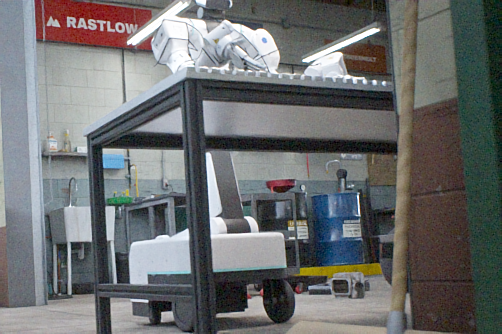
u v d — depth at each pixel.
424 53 1.534
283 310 2.725
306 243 7.482
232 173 2.750
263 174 8.128
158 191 7.503
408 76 1.371
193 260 1.576
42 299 5.023
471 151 0.760
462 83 0.768
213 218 2.655
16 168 4.954
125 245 7.279
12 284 4.872
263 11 8.325
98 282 2.151
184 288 1.617
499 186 0.732
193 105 1.580
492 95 0.739
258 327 2.637
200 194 1.579
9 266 4.873
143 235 7.380
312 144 2.533
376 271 7.764
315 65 2.532
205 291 1.564
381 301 3.646
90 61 7.279
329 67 2.435
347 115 2.099
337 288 4.053
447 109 1.482
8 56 4.997
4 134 4.936
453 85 1.467
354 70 8.812
